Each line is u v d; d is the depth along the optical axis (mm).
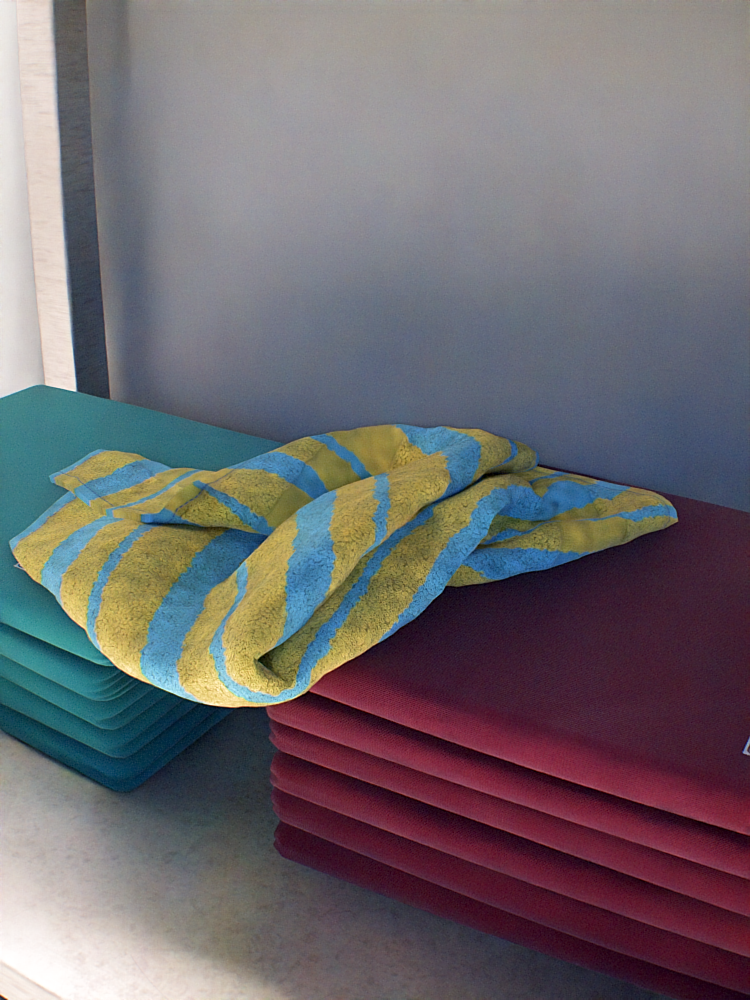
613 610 494
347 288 804
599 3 639
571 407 753
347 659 449
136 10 799
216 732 607
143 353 924
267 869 512
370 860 494
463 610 494
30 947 460
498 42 680
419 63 711
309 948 468
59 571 526
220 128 804
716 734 410
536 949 460
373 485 532
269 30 754
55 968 450
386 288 788
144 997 439
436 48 701
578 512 558
